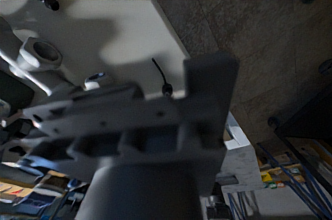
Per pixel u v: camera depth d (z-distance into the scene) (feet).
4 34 0.462
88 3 0.462
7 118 0.719
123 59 0.602
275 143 4.957
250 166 1.101
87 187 4.921
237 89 3.316
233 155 0.980
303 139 4.680
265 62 2.790
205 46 2.626
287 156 5.405
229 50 2.656
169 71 0.633
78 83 0.713
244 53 2.682
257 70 2.927
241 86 3.247
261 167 5.820
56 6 0.463
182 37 2.532
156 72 0.640
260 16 2.235
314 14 2.178
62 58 0.568
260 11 2.187
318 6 2.103
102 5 0.464
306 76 2.966
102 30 0.521
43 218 7.024
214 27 2.385
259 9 2.169
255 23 2.309
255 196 5.344
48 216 6.738
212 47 2.632
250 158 0.999
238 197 5.492
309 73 2.911
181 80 0.665
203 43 2.588
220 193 1.270
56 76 0.597
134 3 0.455
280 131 3.538
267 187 4.975
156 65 0.603
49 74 0.569
